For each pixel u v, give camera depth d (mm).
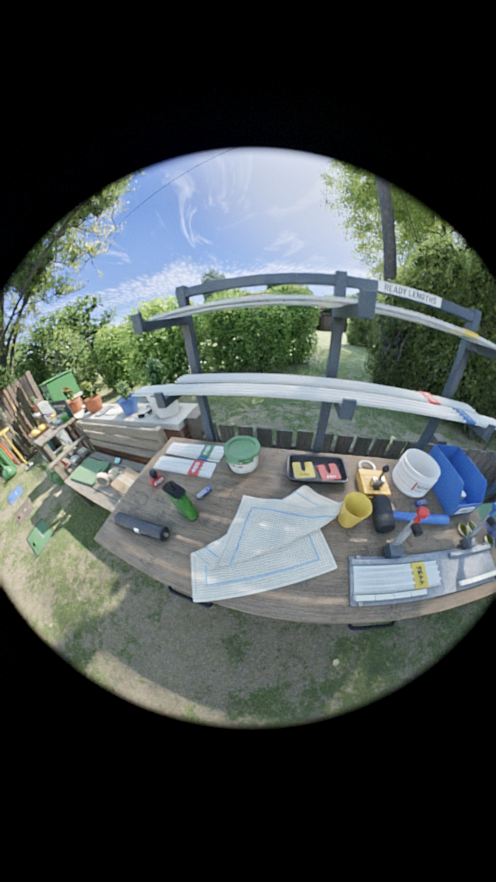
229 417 2447
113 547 367
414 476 407
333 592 280
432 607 180
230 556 359
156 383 990
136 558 352
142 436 981
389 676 279
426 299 247
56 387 1257
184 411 1126
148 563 346
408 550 310
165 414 1062
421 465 474
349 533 388
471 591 155
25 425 1899
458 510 316
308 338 3987
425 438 484
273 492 522
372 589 258
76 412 1406
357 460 596
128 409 1135
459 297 1020
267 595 294
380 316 2218
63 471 1011
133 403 1146
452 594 178
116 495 934
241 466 564
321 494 499
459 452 414
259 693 342
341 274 288
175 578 323
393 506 424
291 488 528
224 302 261
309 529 399
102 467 1109
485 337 1107
